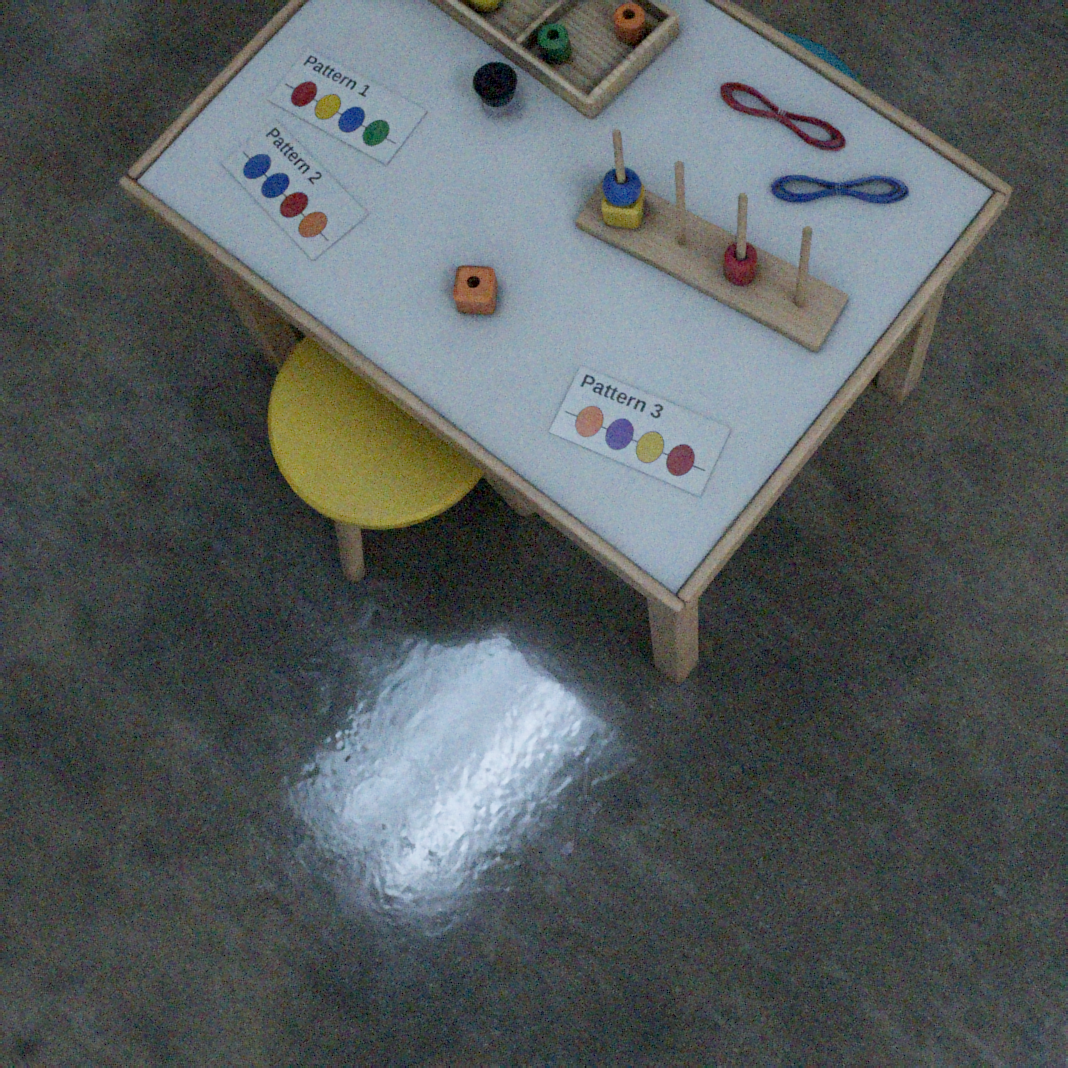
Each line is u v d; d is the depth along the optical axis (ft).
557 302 5.491
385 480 6.129
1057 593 6.754
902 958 6.423
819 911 6.502
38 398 7.367
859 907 6.492
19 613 7.106
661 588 5.188
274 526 7.111
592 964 6.523
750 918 6.519
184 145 5.772
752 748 6.697
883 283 5.416
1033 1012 6.317
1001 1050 6.289
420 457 6.141
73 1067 6.568
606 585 6.924
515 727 6.800
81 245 7.554
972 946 6.410
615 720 6.774
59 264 7.538
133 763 6.890
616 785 6.704
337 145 5.717
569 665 6.849
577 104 5.631
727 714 6.742
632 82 5.687
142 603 7.071
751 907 6.530
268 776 6.830
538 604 6.927
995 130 7.327
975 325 7.089
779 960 6.465
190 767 6.866
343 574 7.030
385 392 5.494
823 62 5.626
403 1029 6.513
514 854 6.664
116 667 7.006
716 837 6.615
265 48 5.851
